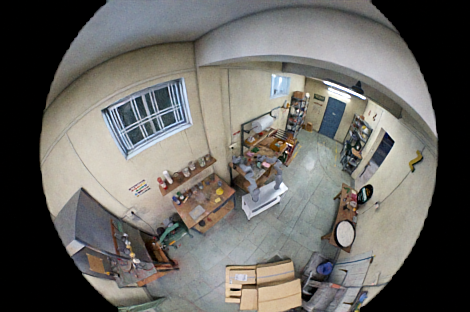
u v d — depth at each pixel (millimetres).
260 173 2209
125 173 872
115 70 399
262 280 882
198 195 1753
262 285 749
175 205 1562
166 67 795
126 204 936
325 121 4599
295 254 1418
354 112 3195
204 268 1272
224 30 551
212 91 1299
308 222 1934
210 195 1764
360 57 170
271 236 1823
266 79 2101
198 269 1235
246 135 2485
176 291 700
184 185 1727
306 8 167
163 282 780
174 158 1393
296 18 249
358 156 2362
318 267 979
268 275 942
